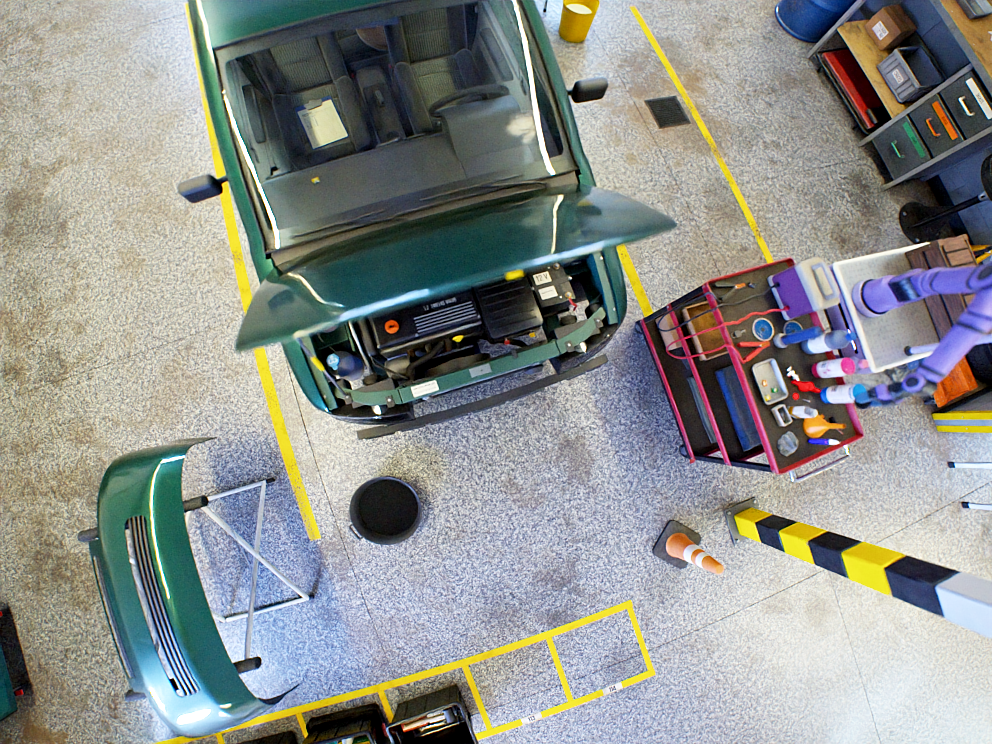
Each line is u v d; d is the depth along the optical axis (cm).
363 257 123.1
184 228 247.3
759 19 296.6
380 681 216.5
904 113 244.7
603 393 245.5
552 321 201.3
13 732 199.4
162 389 232.9
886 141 262.8
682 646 226.8
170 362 235.3
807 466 245.6
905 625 234.0
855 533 241.0
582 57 279.9
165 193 250.1
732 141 276.3
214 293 242.5
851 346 163.8
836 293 142.5
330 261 128.8
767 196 271.3
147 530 146.9
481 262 104.0
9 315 233.7
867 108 273.9
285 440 232.8
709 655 226.6
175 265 243.7
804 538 181.3
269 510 226.9
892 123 254.3
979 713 227.5
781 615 231.7
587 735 217.0
